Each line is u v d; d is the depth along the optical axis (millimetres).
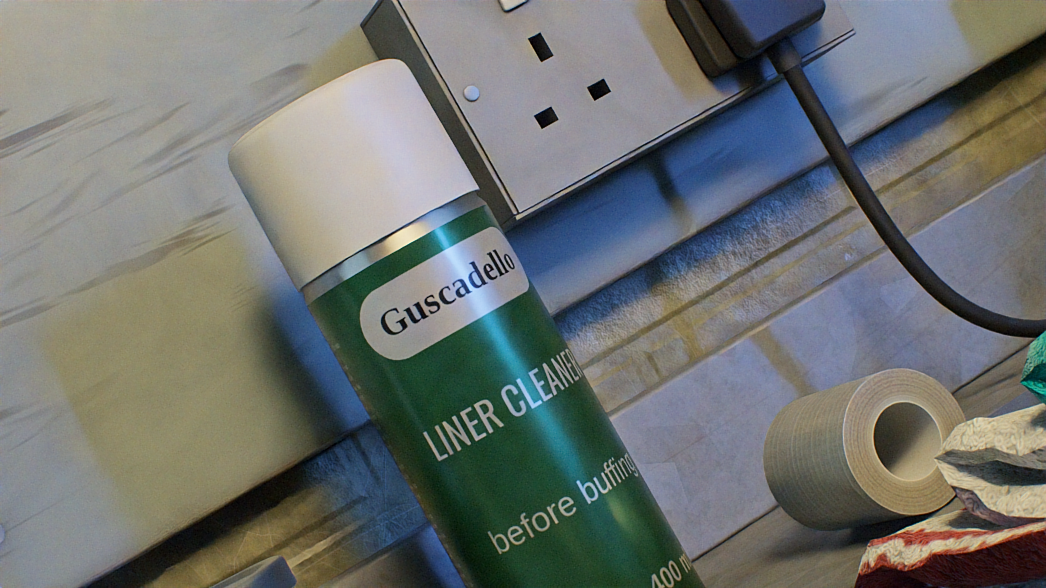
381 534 695
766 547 657
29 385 651
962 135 791
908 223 777
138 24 682
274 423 672
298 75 696
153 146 677
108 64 677
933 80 771
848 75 760
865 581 426
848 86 759
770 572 614
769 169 743
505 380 579
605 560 579
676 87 691
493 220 602
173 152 678
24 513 644
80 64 674
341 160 578
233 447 667
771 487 601
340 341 592
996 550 386
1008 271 761
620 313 735
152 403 662
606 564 579
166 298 669
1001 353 754
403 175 581
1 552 639
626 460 599
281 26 697
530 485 577
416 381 580
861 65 762
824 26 713
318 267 585
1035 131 801
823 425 572
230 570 678
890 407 579
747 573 632
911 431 584
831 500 576
